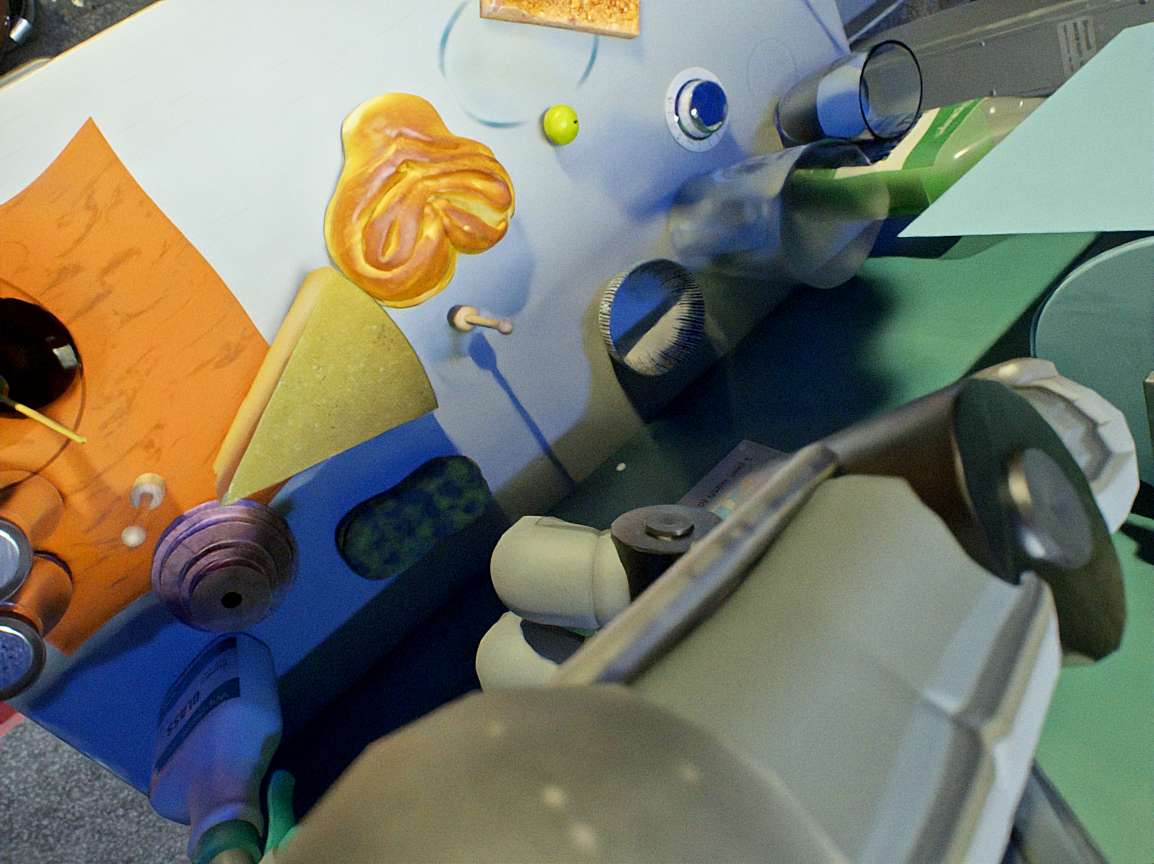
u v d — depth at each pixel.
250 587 0.460
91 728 0.492
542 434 0.617
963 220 0.325
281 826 0.344
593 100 0.572
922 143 0.564
